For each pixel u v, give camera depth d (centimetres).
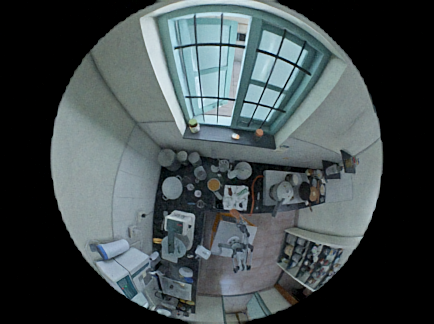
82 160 17.7
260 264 120.2
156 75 28.6
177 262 68.7
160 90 36.6
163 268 56.7
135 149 64.3
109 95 27.8
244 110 68.8
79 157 15.4
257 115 70.9
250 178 108.9
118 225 37.8
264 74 38.8
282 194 75.7
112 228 31.1
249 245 52.2
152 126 65.0
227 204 98.4
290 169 113.2
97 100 20.3
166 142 90.2
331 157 68.0
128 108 45.1
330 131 38.5
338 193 67.4
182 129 73.8
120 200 46.4
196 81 52.5
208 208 96.6
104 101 25.8
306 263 48.2
